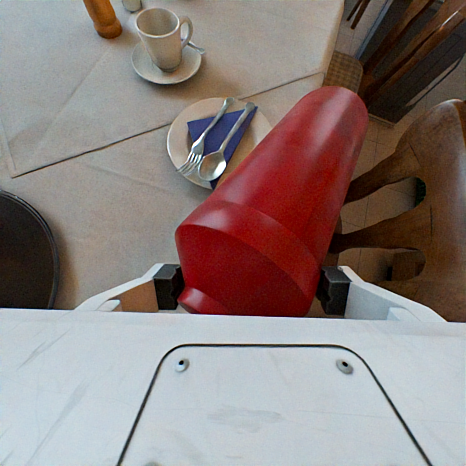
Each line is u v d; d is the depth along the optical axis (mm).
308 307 82
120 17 445
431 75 1052
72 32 423
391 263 1116
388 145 1335
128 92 391
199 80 412
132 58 389
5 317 53
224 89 410
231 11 475
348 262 1101
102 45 420
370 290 75
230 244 72
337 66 831
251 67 431
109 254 308
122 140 363
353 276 86
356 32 1619
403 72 580
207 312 76
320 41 468
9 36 409
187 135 356
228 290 76
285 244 74
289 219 81
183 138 352
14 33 412
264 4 490
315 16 491
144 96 391
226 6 478
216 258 76
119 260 307
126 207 330
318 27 480
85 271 300
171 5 467
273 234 74
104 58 411
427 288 326
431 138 383
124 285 81
